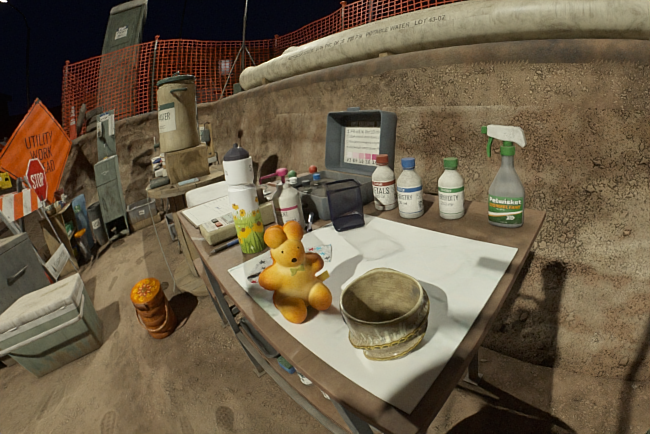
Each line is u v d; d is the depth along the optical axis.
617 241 1.030
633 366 0.824
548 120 1.201
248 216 0.435
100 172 0.860
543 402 0.786
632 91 1.047
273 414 0.583
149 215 1.699
